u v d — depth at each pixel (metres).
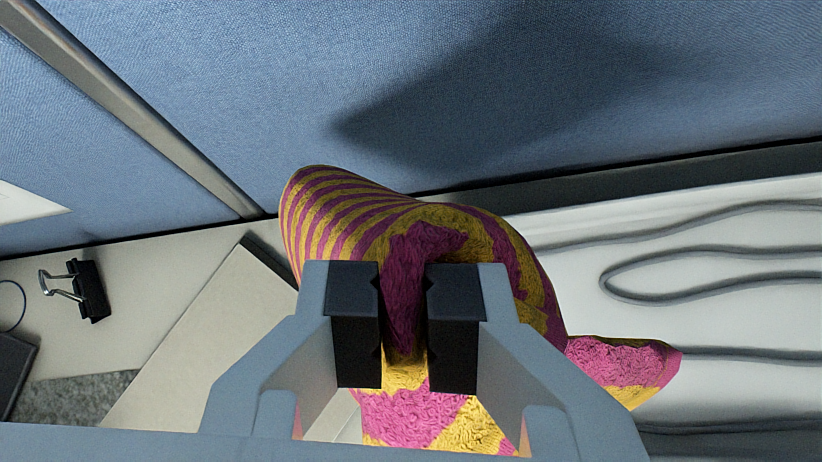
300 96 0.348
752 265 0.445
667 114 0.413
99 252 0.579
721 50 0.338
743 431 0.414
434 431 0.136
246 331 0.512
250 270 0.528
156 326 0.542
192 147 0.411
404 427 0.137
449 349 0.114
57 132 0.366
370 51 0.309
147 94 0.332
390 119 0.386
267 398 0.099
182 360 0.517
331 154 0.433
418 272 0.120
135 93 0.339
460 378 0.116
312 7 0.270
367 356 0.118
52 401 0.542
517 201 0.499
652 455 0.419
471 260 0.150
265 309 0.513
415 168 0.474
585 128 0.425
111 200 0.487
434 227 0.126
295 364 0.108
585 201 0.486
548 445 0.087
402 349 0.118
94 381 0.539
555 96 0.374
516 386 0.103
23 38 0.272
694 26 0.312
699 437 0.421
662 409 0.430
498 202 0.503
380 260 0.121
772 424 0.412
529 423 0.090
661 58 0.340
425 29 0.294
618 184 0.485
